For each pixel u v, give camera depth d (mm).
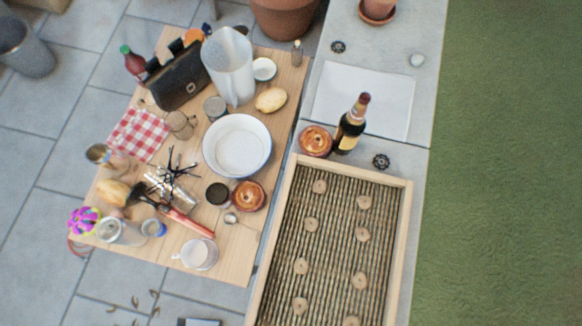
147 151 929
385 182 810
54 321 1460
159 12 2018
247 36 923
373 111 906
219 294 1498
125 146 934
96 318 1464
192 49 862
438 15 1017
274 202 1636
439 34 994
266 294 743
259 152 898
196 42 868
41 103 1813
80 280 1520
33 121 1778
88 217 800
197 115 971
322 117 900
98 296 1494
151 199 847
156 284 1511
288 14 1649
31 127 1766
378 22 977
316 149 821
